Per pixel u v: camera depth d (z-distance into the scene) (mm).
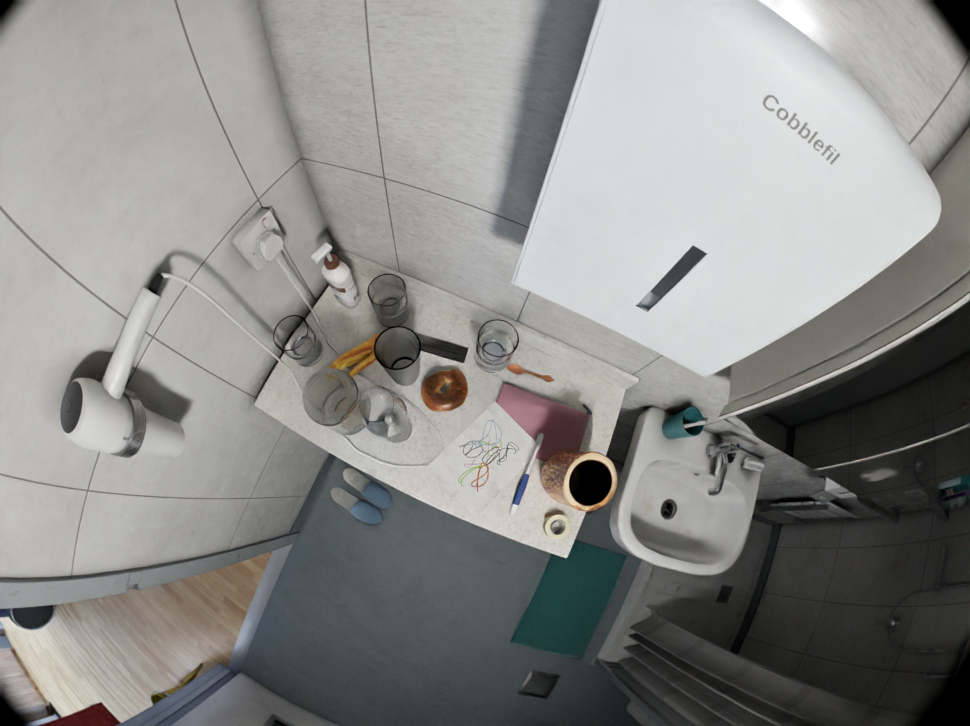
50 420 196
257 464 821
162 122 231
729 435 760
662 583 1290
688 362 374
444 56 284
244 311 580
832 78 65
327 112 409
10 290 108
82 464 258
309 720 836
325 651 1087
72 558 206
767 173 147
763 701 359
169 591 1034
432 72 308
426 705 1019
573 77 259
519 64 268
